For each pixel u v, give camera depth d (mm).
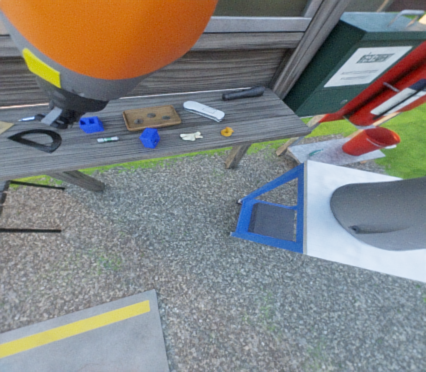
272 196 1323
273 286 989
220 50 458
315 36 448
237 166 1465
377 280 1042
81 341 809
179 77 511
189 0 76
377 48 449
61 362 768
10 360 761
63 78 136
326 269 1058
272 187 720
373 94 866
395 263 345
